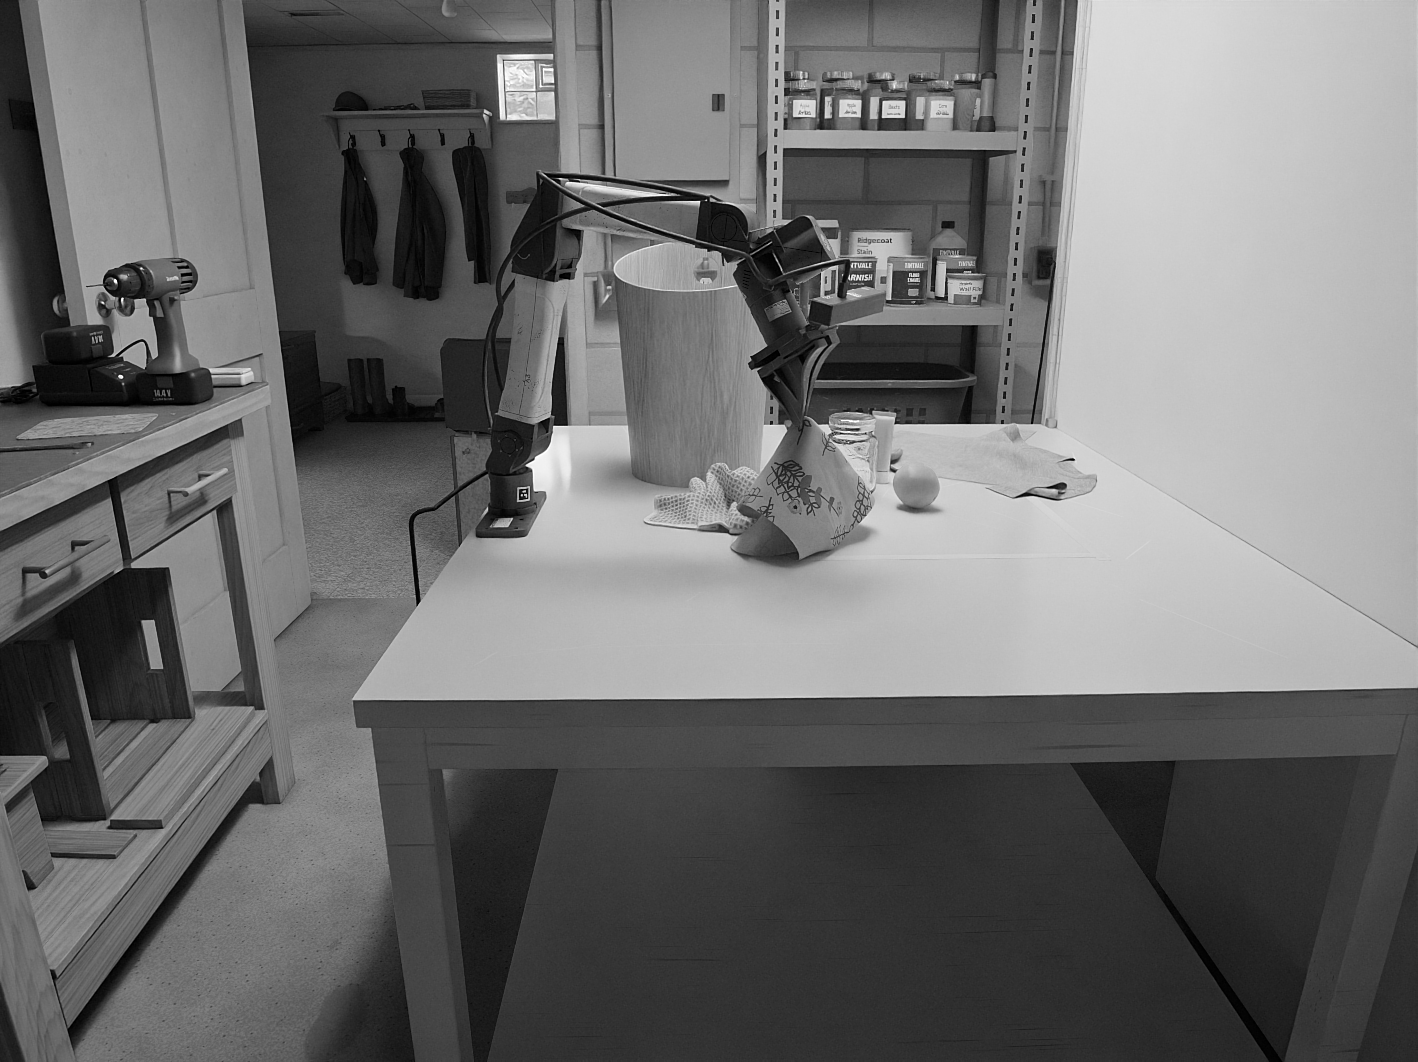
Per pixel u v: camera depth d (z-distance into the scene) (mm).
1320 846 1307
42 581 1282
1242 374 1317
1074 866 1505
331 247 6020
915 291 2550
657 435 1562
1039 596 1127
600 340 2929
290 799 2100
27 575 1252
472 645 1002
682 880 1480
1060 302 1966
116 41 2096
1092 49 1800
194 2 2413
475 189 5881
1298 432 1191
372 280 5979
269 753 2028
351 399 6296
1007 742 922
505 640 1013
